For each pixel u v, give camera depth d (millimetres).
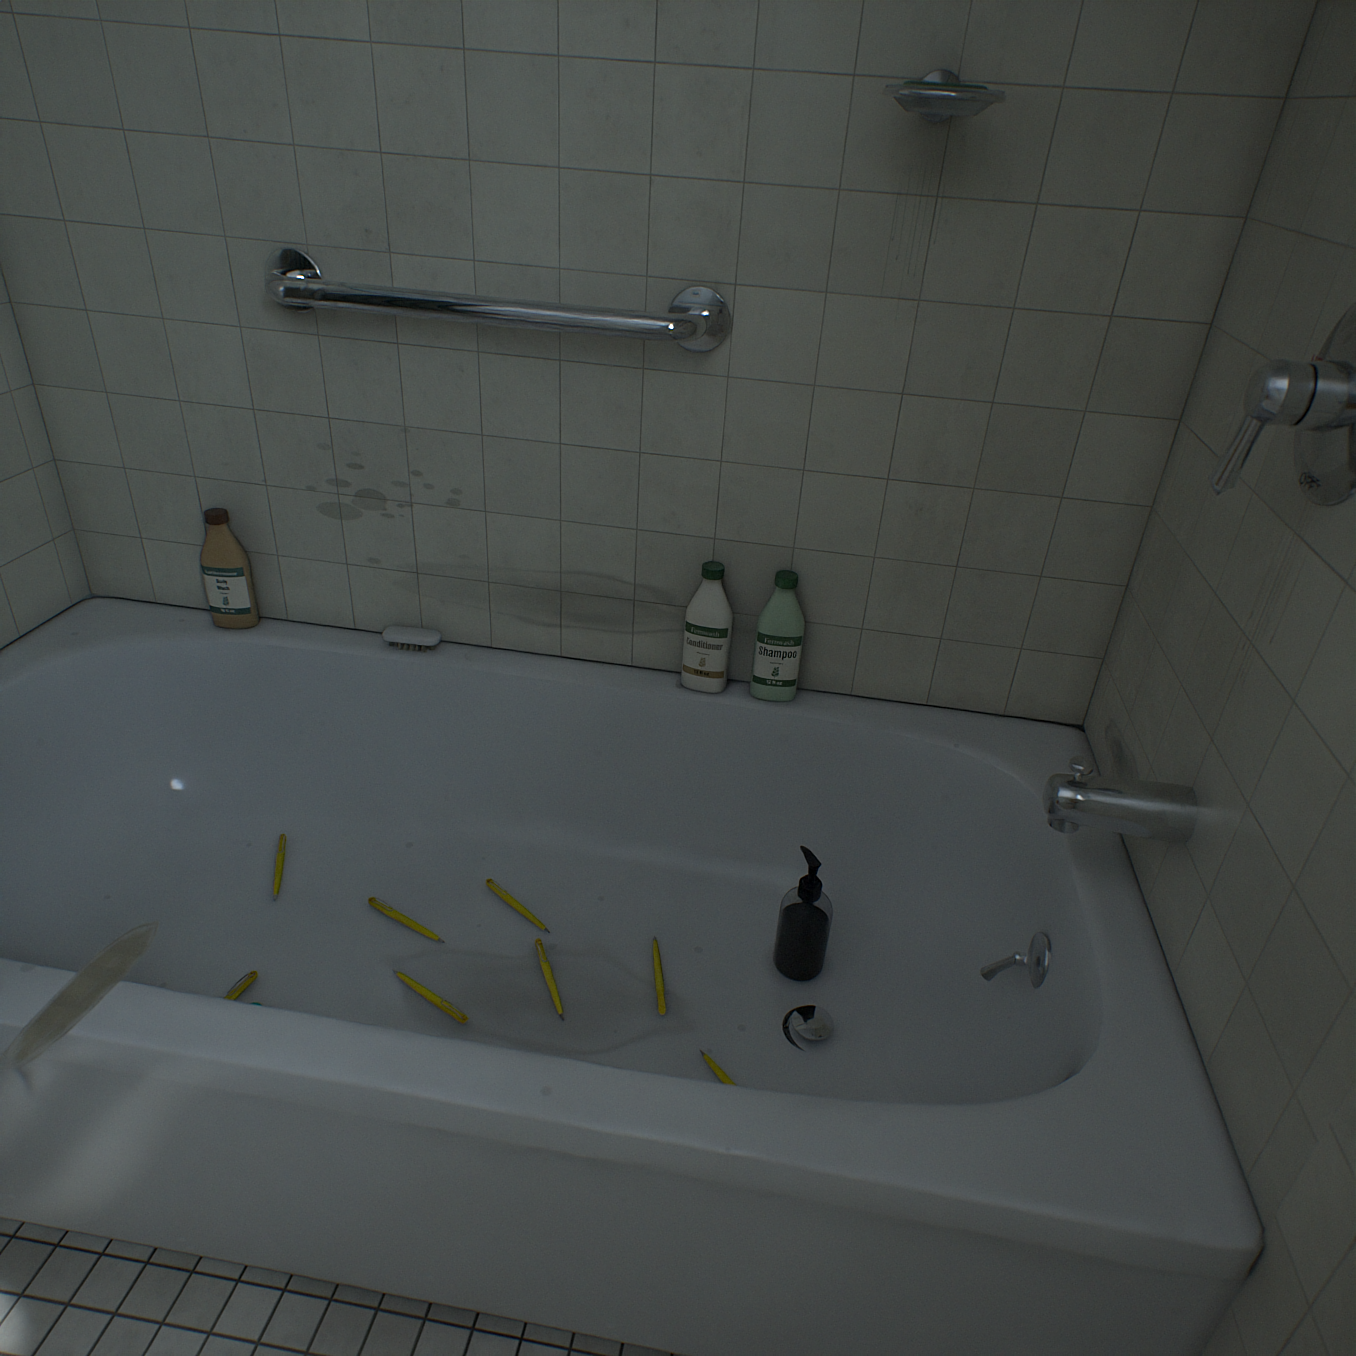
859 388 1222
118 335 1346
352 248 1238
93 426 1420
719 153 1121
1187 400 1169
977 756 1328
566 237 1191
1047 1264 824
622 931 1385
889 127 1082
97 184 1252
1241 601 953
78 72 1191
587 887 1455
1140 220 1088
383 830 1531
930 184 1102
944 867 1381
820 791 1431
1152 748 1128
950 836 1372
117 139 1221
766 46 1065
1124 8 1002
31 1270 1081
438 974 1300
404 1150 893
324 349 1308
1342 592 779
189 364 1350
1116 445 1206
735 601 1391
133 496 1466
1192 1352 848
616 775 1482
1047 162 1075
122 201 1257
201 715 1517
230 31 1142
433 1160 894
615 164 1143
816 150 1104
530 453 1332
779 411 1251
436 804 1538
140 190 1246
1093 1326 854
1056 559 1288
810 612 1381
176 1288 1072
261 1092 864
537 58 1105
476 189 1181
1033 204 1096
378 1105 847
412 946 1340
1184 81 1023
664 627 1430
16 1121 970
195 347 1336
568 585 1422
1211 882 936
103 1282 1074
